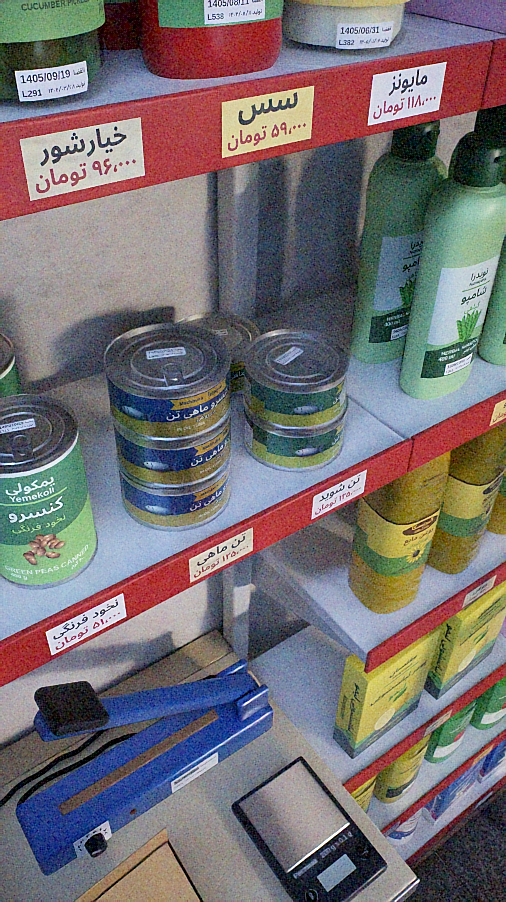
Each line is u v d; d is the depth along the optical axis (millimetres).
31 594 496
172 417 475
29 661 482
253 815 920
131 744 955
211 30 355
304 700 1136
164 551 527
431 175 602
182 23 349
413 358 648
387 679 972
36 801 897
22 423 466
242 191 685
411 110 419
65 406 476
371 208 625
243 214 700
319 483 578
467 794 1689
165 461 499
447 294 600
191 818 939
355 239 855
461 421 653
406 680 1021
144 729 973
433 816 1612
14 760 994
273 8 367
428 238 584
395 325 691
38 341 680
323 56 410
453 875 1678
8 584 502
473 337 649
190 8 346
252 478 588
